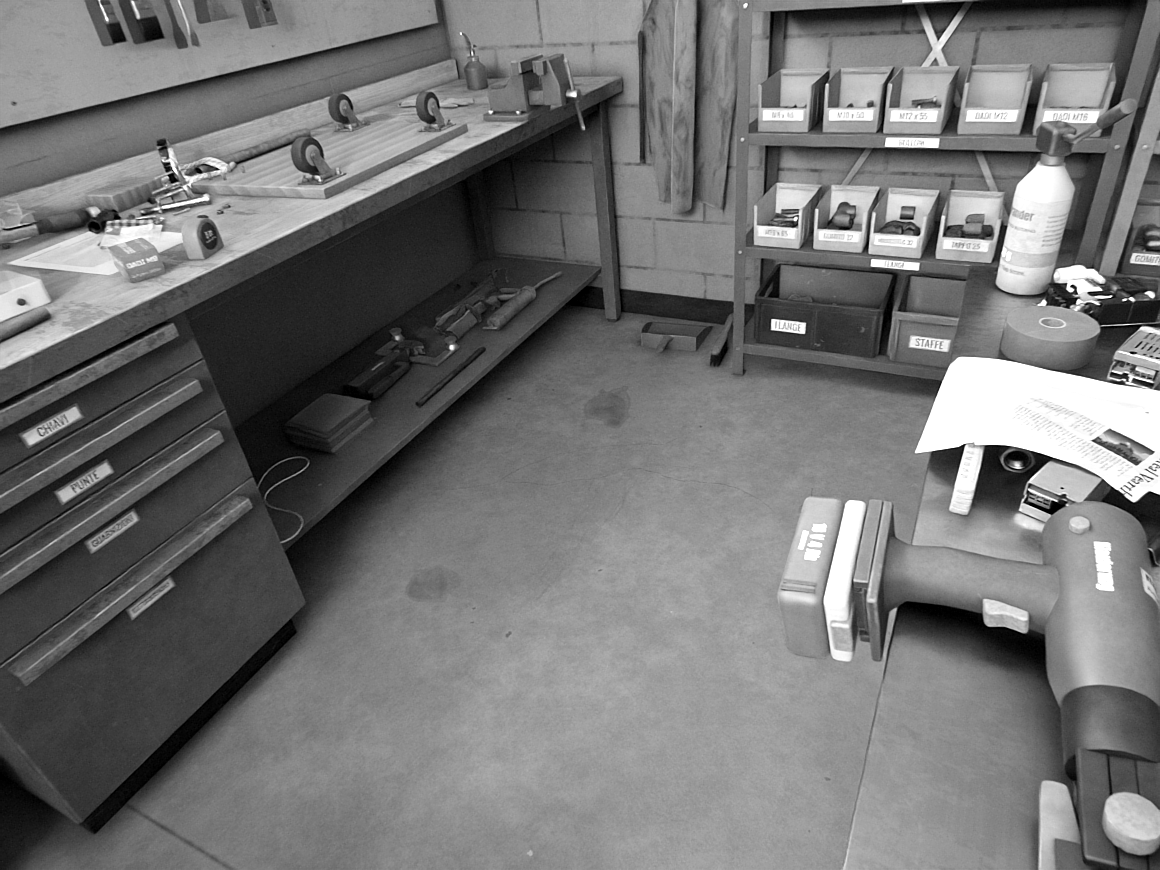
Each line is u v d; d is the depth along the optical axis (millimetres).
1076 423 722
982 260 2101
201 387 1393
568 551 1959
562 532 2023
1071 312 913
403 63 2655
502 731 1534
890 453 2176
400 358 2419
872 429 2282
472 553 1987
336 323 2594
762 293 2507
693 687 1579
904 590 596
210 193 1766
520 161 2979
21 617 1182
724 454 2246
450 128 2022
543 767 1460
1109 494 697
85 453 1191
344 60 2421
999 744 505
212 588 1496
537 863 1311
